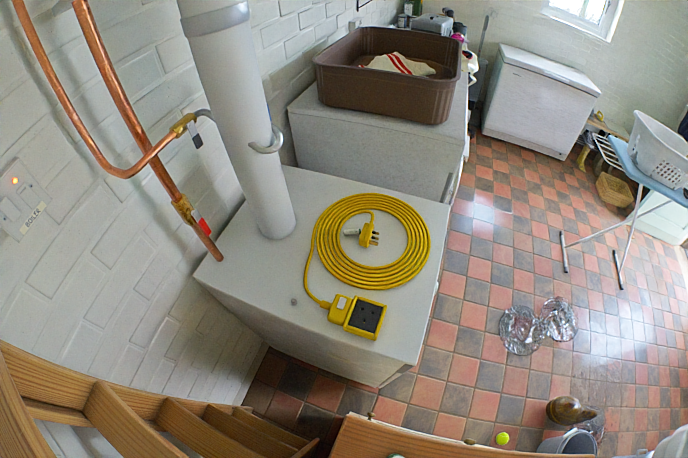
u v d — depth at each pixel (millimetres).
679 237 1393
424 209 736
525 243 1646
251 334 1097
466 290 1473
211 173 650
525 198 1897
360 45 1051
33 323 252
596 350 1134
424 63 951
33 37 148
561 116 1846
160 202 513
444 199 900
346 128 824
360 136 829
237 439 659
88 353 367
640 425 755
